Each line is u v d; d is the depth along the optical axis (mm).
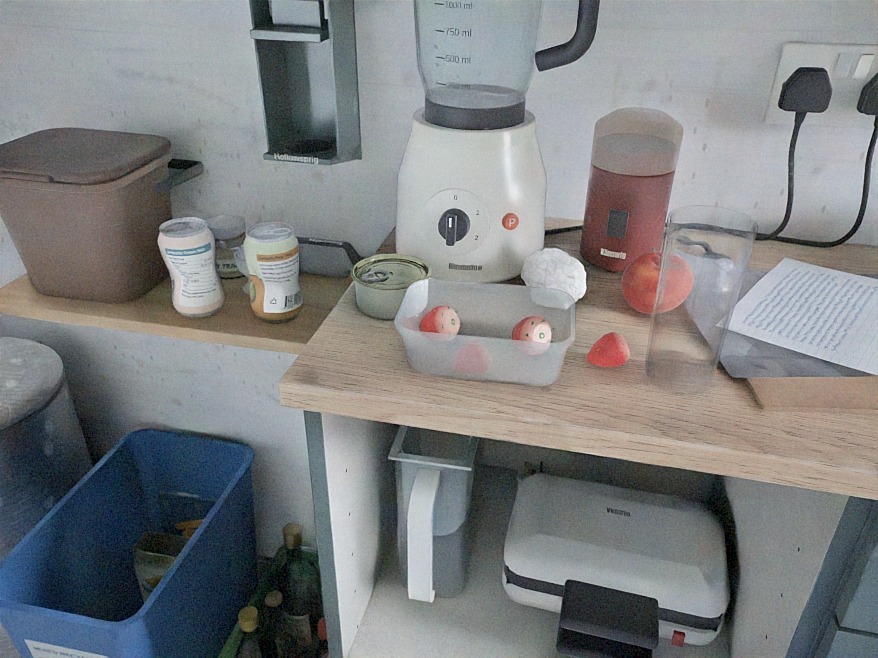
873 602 605
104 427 1362
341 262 977
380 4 866
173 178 931
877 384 612
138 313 914
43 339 1279
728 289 759
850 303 730
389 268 724
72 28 971
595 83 856
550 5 825
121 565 1294
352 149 928
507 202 718
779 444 550
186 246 848
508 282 781
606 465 1113
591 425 566
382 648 878
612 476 1121
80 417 1363
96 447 1396
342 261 976
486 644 884
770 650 730
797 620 663
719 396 602
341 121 877
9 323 1278
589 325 702
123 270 908
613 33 825
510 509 1080
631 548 878
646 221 764
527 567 875
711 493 1088
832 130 826
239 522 1241
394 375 623
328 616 817
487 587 957
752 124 841
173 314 913
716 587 837
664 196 759
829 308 722
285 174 1008
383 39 885
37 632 1009
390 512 996
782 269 812
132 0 933
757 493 841
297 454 1285
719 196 890
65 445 1164
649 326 702
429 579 832
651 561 863
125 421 1341
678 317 718
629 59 835
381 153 960
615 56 836
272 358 1184
